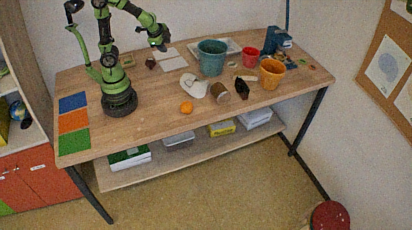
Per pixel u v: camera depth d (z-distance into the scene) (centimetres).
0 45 69.4
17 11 87.3
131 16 130.5
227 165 198.1
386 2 82.5
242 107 116.0
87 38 127.4
